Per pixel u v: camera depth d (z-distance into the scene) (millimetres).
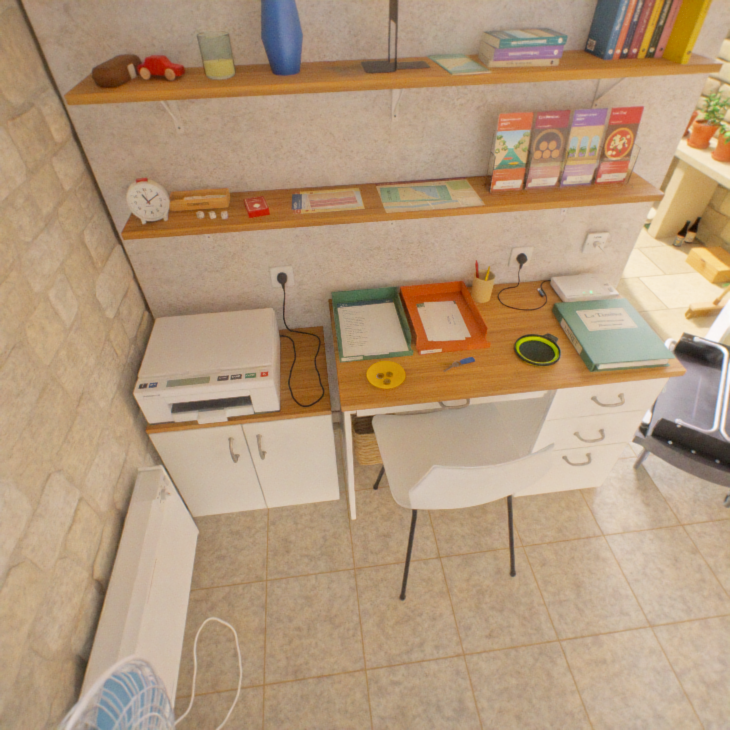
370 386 1441
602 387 1525
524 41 1136
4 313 931
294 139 1382
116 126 1300
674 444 1916
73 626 1081
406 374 1477
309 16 1184
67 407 1120
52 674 973
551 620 1644
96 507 1234
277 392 1512
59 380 1121
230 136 1354
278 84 1085
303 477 1792
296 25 1082
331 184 1489
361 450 2017
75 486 1146
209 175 1422
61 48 1166
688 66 1168
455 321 1654
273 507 1973
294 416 1539
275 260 1651
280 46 1090
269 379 1433
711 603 1675
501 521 1912
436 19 1222
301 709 1469
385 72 1149
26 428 977
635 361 1475
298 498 1892
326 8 1177
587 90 1390
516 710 1459
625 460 2116
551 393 1545
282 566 1793
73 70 1200
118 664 673
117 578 1191
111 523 1284
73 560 1107
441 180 1504
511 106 1394
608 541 1845
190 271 1639
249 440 1596
